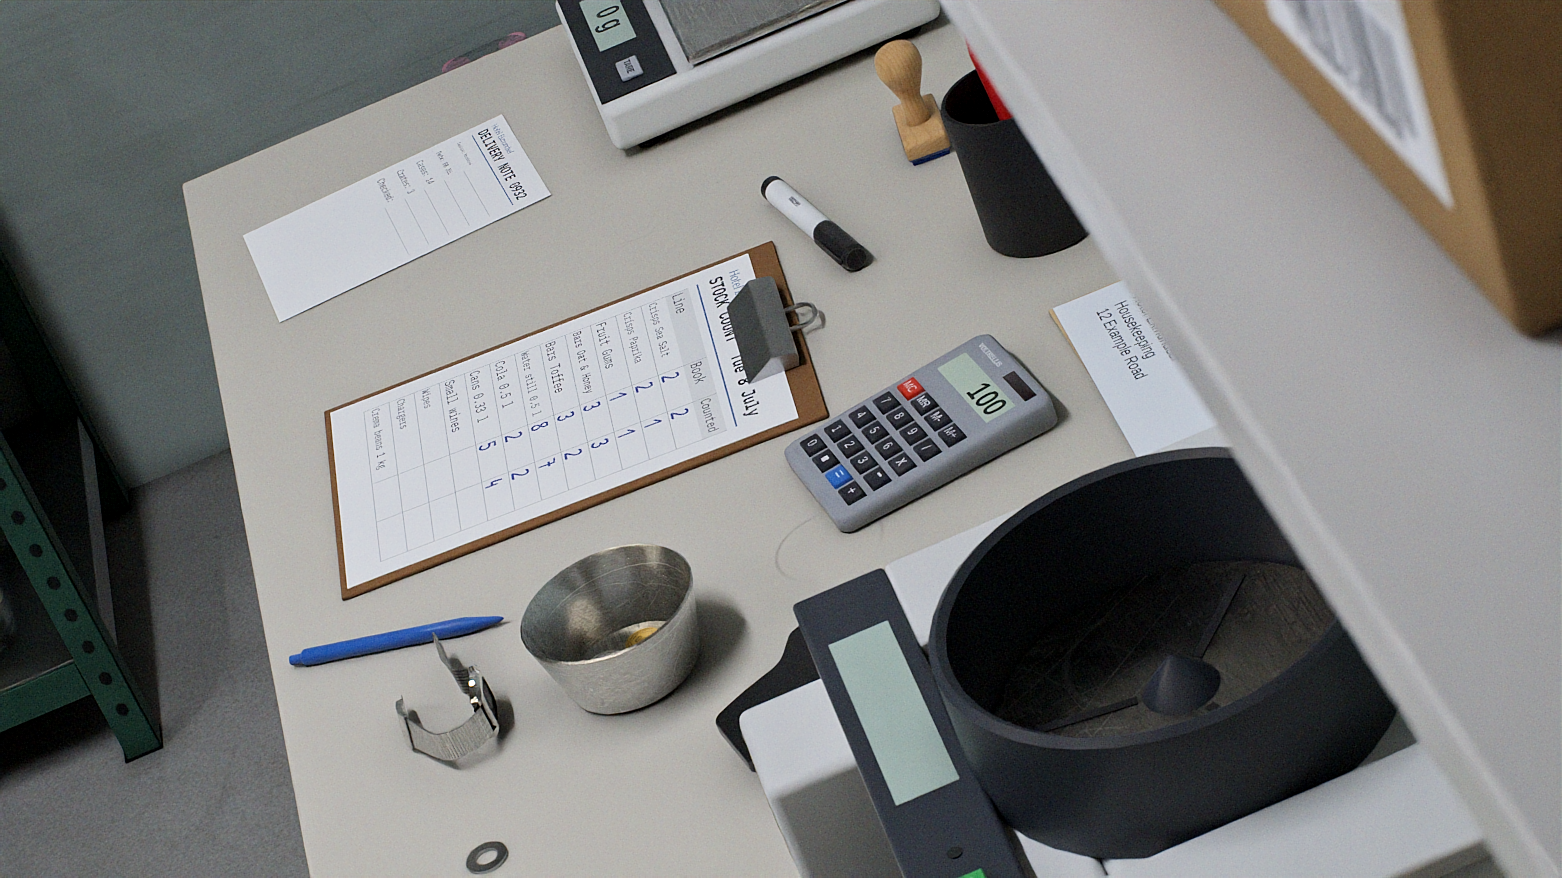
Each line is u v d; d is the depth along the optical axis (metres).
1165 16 0.704
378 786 2.093
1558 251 0.573
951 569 1.739
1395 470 0.566
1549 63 0.556
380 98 3.854
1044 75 0.701
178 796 3.517
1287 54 0.656
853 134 2.516
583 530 2.234
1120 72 0.692
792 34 2.570
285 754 3.514
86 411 3.949
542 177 2.615
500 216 2.587
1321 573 0.573
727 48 2.568
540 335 2.430
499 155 2.663
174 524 3.925
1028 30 0.717
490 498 2.290
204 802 3.495
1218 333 0.612
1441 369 0.583
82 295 3.890
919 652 1.696
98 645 3.519
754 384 2.294
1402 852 1.483
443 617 2.209
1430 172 0.589
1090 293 2.252
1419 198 0.606
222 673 3.663
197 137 3.831
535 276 2.504
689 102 2.576
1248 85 0.673
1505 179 0.564
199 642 3.722
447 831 2.038
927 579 1.739
